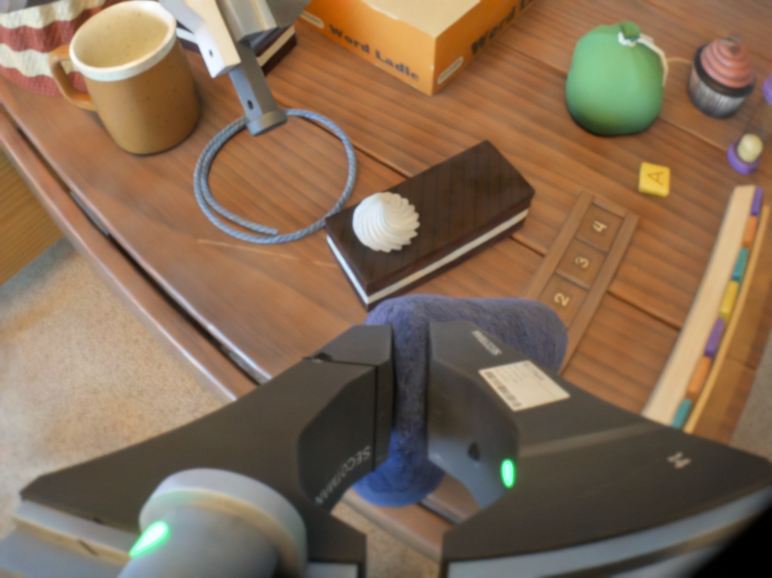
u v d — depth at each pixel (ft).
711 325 0.820
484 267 1.095
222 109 1.514
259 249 1.185
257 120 0.588
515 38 1.618
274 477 0.190
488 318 0.460
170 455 0.204
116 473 0.183
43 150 1.457
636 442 0.173
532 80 1.483
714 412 0.735
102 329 3.446
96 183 1.354
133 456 0.199
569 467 0.170
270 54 1.577
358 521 2.395
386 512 0.792
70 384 3.118
